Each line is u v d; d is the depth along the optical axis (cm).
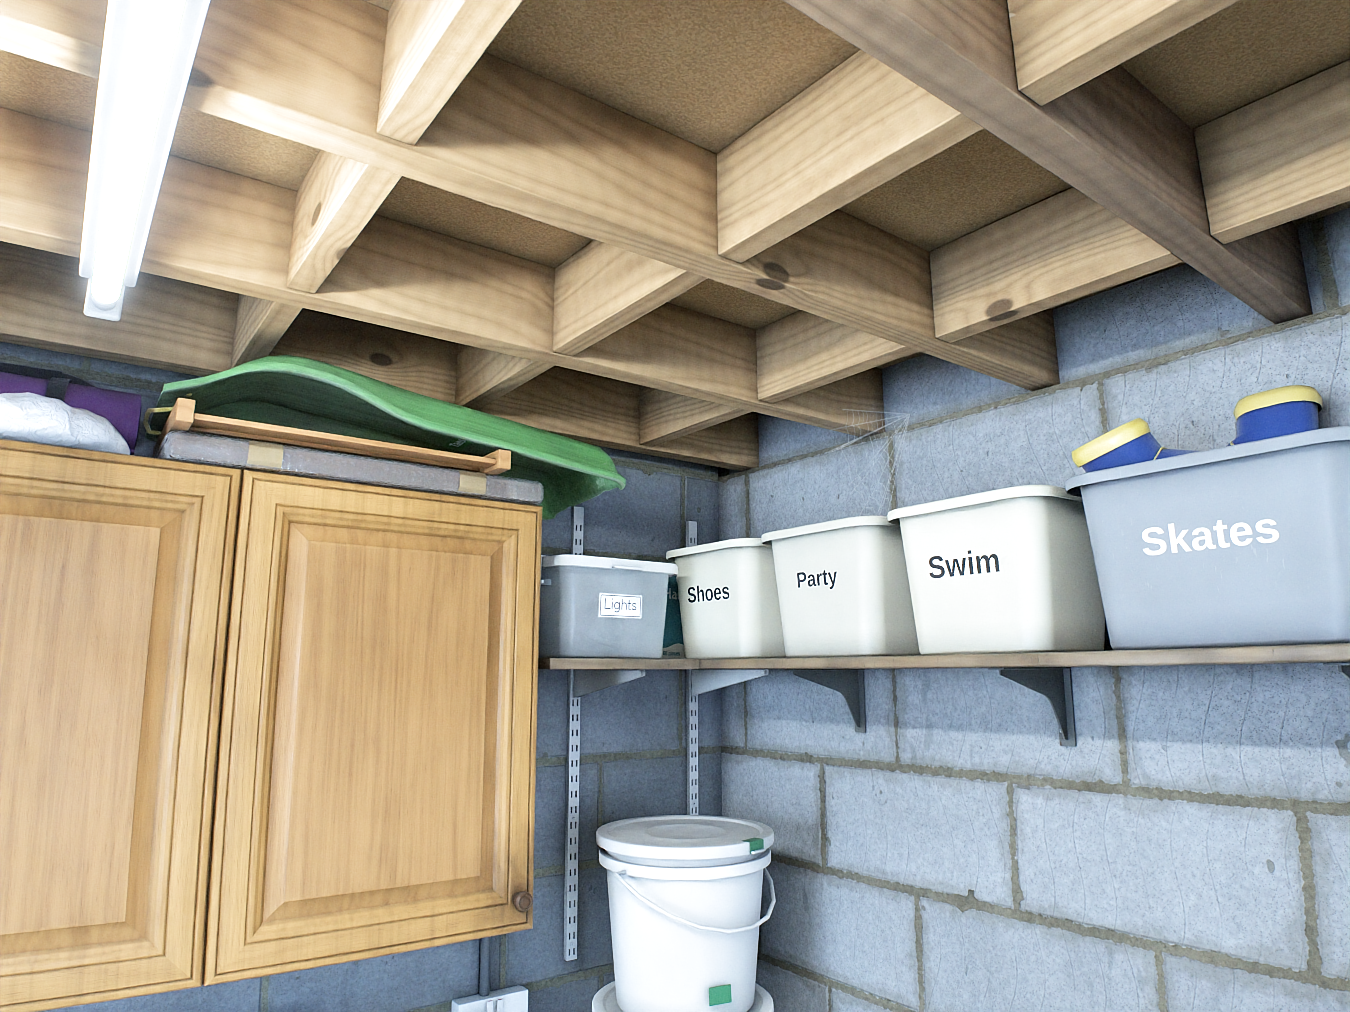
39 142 95.8
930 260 130.8
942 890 153.7
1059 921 135.5
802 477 196.0
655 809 193.6
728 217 102.6
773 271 109.3
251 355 134.6
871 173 85.9
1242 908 114.5
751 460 211.8
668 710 200.1
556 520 190.1
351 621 129.4
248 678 119.2
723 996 147.2
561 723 182.9
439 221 122.5
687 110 98.0
